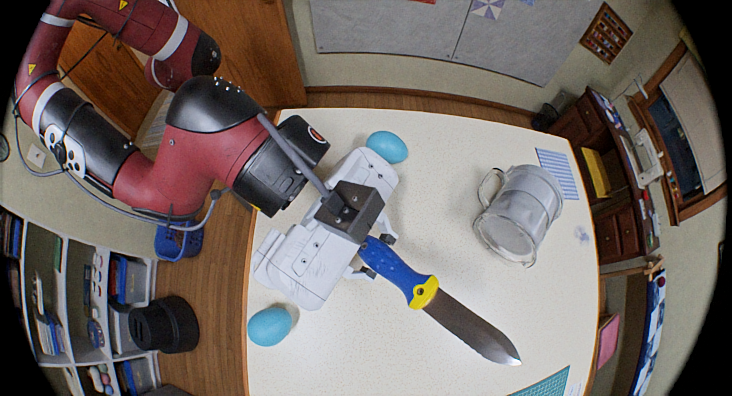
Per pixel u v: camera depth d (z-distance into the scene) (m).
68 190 0.337
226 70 1.193
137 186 0.167
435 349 0.285
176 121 0.146
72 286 0.404
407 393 0.256
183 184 0.182
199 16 0.744
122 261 0.803
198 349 0.933
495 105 1.625
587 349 0.238
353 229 0.149
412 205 0.375
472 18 0.909
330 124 0.436
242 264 1.169
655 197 0.512
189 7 0.661
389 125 0.436
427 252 0.345
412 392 0.256
